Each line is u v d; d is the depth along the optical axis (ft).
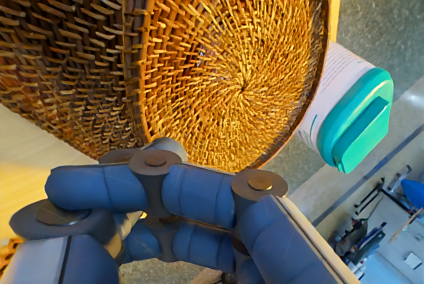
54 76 0.587
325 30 0.787
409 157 17.993
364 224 18.430
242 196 0.256
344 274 0.203
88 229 0.251
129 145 0.672
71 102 0.621
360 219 17.949
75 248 0.232
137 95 0.557
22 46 0.568
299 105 0.976
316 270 0.199
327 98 1.204
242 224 0.256
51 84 0.601
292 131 1.002
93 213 0.264
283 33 0.726
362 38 6.376
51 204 0.264
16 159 0.955
